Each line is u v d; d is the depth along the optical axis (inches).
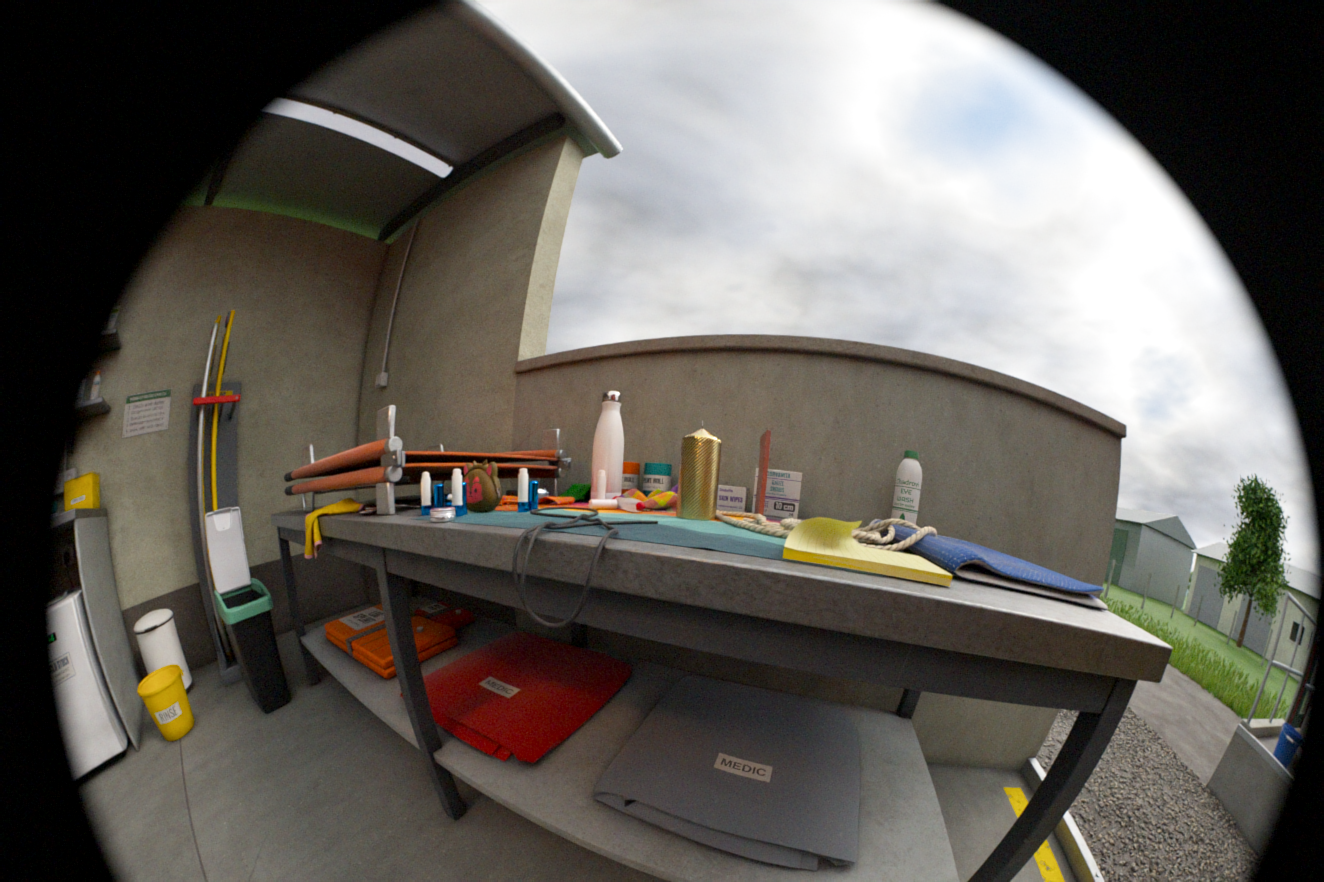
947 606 8.87
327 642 36.19
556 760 26.15
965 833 26.06
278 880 11.57
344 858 17.54
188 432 19.63
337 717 33.93
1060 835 20.64
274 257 20.18
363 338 52.37
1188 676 75.17
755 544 14.55
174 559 21.96
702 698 33.90
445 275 42.43
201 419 18.71
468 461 33.92
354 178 19.79
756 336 31.97
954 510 30.65
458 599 57.64
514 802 21.31
